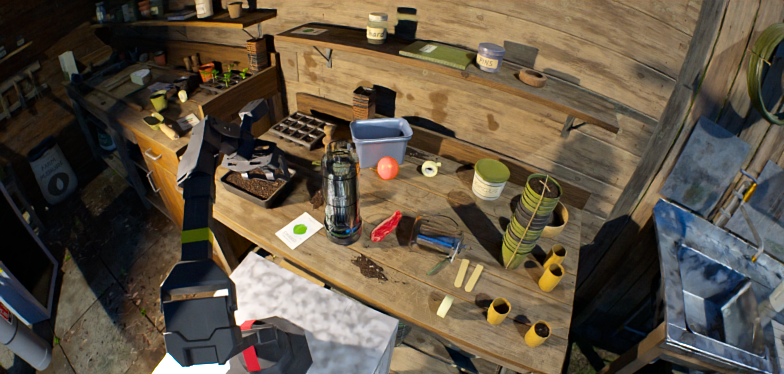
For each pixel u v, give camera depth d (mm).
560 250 891
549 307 813
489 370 1143
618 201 1123
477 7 913
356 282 860
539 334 702
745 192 709
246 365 606
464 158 1243
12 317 868
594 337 1516
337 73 1326
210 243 404
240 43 1474
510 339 746
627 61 766
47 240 1685
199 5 1255
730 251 848
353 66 1269
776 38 386
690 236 911
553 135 1040
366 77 1273
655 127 819
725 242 868
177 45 1679
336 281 861
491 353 724
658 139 904
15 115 1507
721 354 549
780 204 649
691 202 923
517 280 881
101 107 1394
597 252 1305
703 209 903
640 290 1280
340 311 814
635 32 702
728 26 544
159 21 1393
